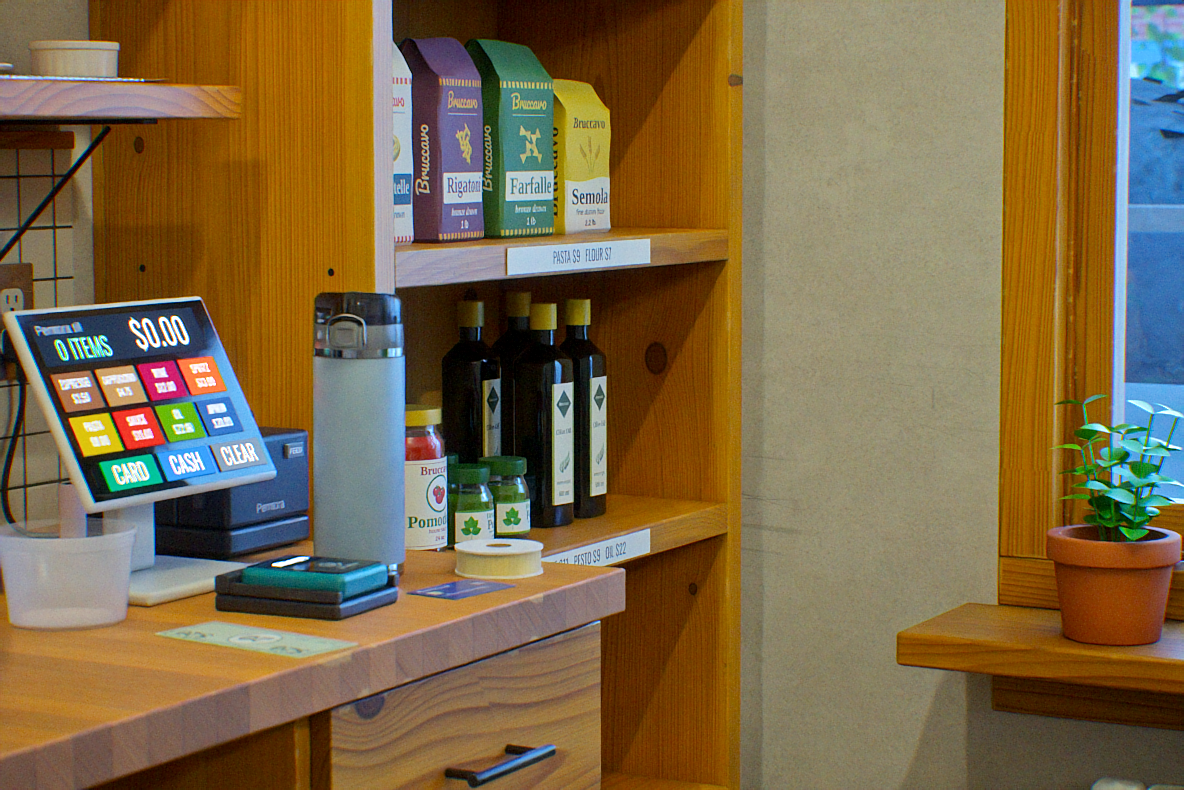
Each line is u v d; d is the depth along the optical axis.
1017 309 3.127
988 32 3.116
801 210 3.256
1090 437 2.998
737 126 3.182
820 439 3.270
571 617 2.258
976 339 3.156
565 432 3.001
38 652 1.957
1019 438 3.139
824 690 3.296
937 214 3.167
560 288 3.302
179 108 2.402
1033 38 3.089
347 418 2.216
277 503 2.437
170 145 2.608
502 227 2.839
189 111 2.415
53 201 2.601
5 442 2.555
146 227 2.632
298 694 1.904
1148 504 2.867
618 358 3.268
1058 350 3.115
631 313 3.254
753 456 3.318
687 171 3.199
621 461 3.279
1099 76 3.104
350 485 2.221
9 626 2.063
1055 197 3.092
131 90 2.341
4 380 2.546
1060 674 2.896
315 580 2.099
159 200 2.621
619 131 3.241
